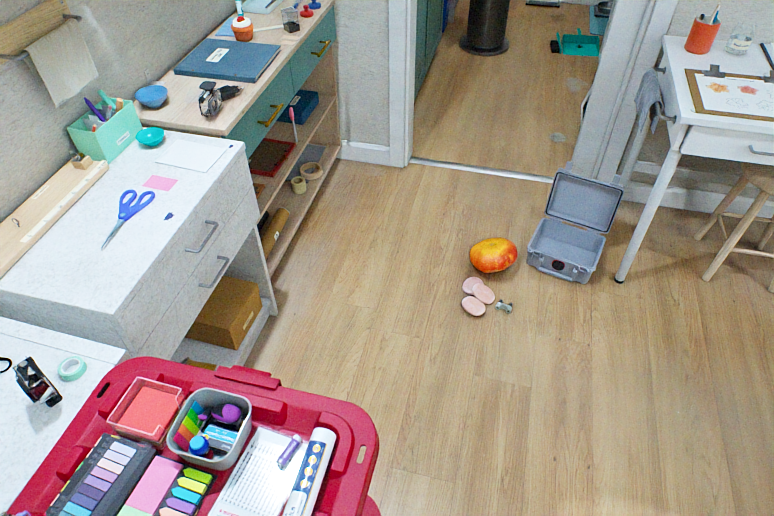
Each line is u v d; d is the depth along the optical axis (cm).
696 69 170.8
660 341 188.7
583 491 153.3
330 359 184.4
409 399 173.7
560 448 162.1
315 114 227.6
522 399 173.5
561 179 212.0
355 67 230.0
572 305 200.1
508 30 365.0
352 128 252.3
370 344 188.6
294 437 84.4
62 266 113.8
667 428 166.3
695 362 182.6
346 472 80.9
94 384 93.6
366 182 251.6
